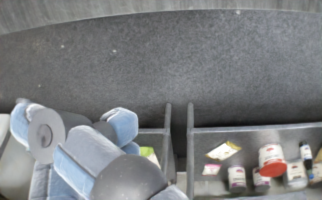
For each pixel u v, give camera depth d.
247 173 1.934
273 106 1.733
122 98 1.782
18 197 1.832
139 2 0.364
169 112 1.712
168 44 1.436
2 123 1.797
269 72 1.517
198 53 1.465
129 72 1.606
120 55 1.514
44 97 1.839
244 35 1.348
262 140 1.598
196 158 1.794
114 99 1.795
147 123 1.961
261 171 1.579
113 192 0.060
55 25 1.375
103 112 1.907
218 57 1.473
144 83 1.665
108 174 0.062
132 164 0.064
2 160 1.702
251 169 1.885
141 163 0.066
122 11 0.377
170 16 1.306
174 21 1.326
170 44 1.435
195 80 1.616
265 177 1.740
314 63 1.424
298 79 1.532
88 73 1.634
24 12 0.379
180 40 1.411
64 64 1.589
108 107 1.861
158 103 1.792
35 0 0.363
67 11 0.378
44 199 0.070
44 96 1.830
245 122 1.878
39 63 1.593
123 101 1.803
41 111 0.074
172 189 0.063
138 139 1.669
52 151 0.070
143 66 1.564
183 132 2.012
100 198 0.060
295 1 0.334
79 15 0.384
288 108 1.737
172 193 0.062
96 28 1.384
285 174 1.713
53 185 0.076
